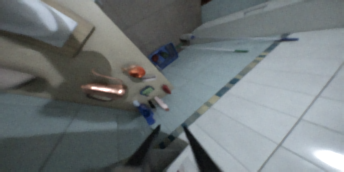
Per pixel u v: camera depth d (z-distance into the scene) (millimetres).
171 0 931
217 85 603
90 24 239
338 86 338
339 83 343
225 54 840
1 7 107
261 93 441
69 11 207
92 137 281
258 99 427
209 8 1139
